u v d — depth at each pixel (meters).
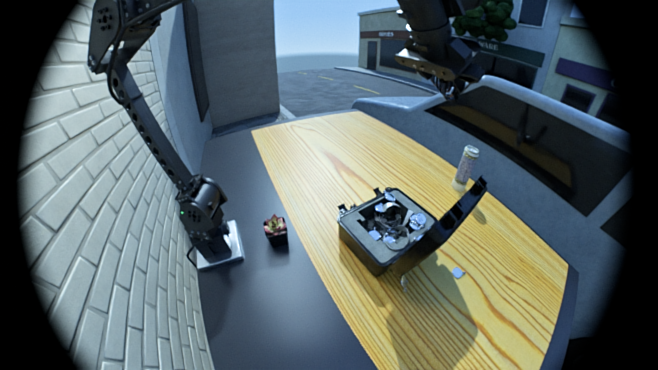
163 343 0.369
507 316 0.265
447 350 0.249
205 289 0.369
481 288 0.344
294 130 1.062
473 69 0.178
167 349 0.369
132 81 0.198
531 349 0.181
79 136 0.260
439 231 0.225
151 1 0.114
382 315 0.339
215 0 1.990
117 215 0.412
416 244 0.256
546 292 0.269
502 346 0.215
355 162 0.796
